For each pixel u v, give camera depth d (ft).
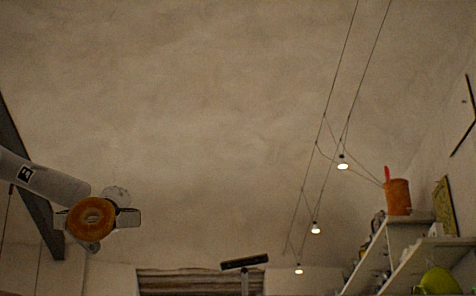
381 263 12.177
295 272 16.538
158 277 16.807
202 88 12.274
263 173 15.250
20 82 10.984
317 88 11.804
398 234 10.376
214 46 11.116
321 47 10.855
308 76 11.642
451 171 9.712
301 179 15.045
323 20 10.238
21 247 16.307
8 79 10.750
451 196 9.714
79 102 12.068
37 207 13.382
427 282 8.675
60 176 4.706
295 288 16.325
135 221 3.981
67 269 16.079
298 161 14.456
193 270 16.535
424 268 9.639
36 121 12.212
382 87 11.171
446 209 9.823
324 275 16.526
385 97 11.315
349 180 14.280
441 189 10.035
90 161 14.077
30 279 15.906
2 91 10.853
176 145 14.150
